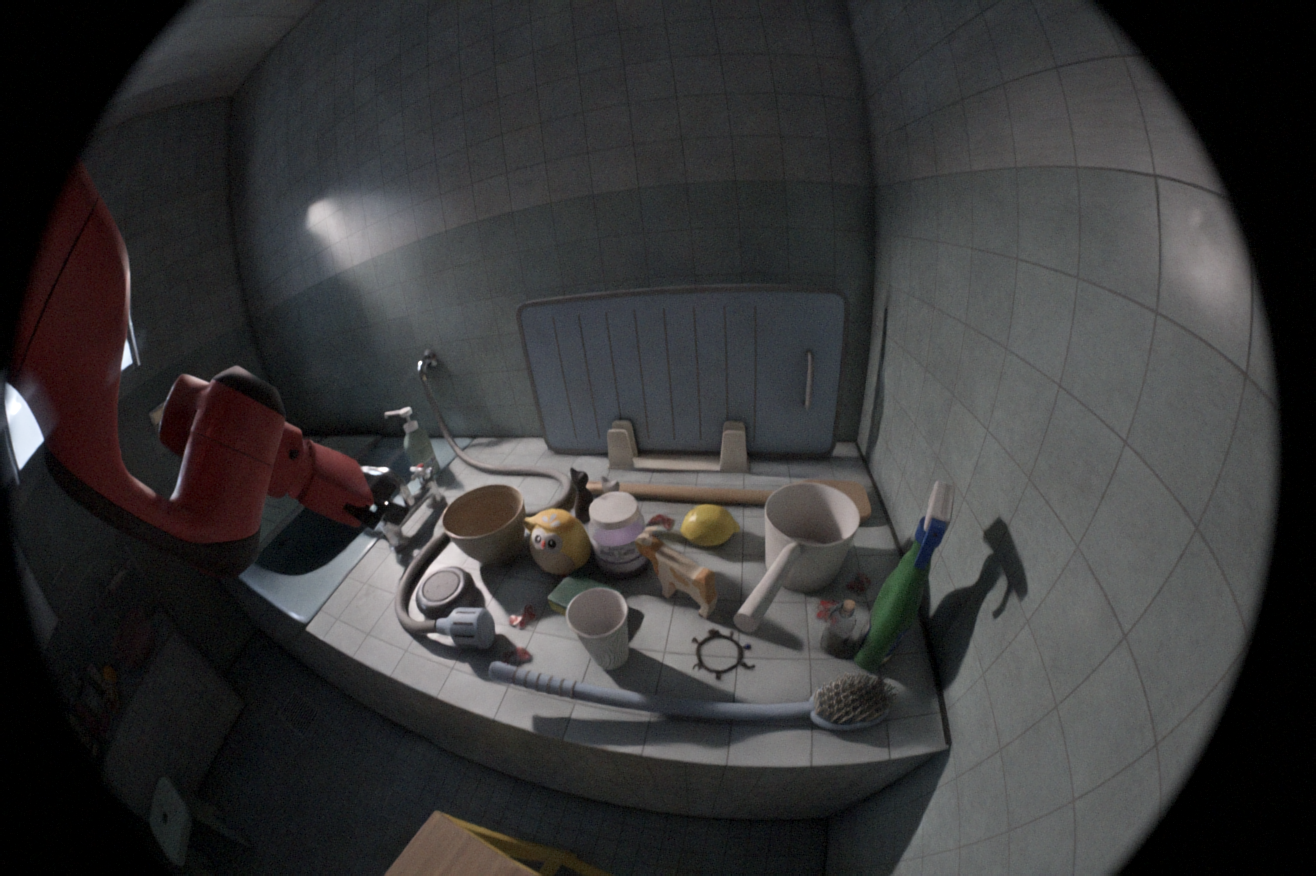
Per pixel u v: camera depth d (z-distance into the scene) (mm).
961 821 205
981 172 273
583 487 777
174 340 772
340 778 696
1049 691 177
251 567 699
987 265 322
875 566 602
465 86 647
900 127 434
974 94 214
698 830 663
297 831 457
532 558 724
